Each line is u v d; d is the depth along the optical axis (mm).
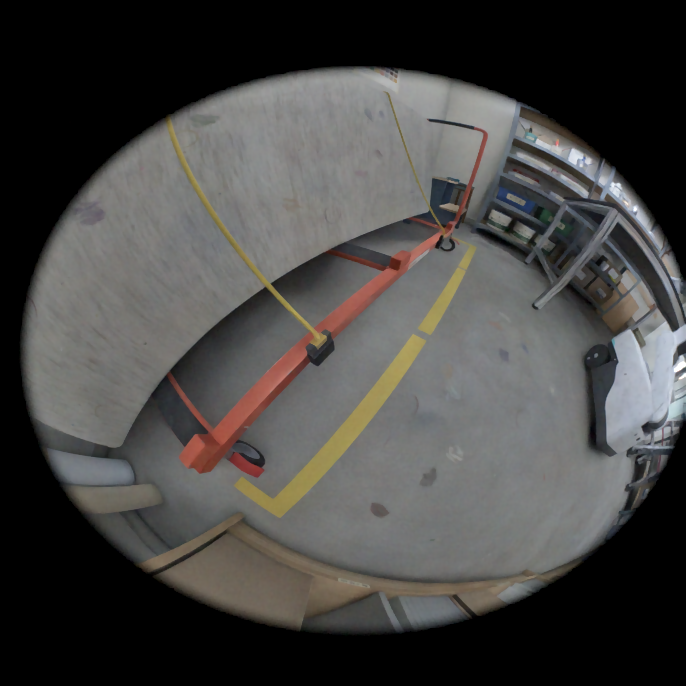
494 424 418
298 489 322
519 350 555
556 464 315
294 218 326
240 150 105
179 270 204
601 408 323
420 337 554
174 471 279
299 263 433
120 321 142
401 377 485
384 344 534
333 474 351
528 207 668
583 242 616
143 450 280
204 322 304
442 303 640
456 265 807
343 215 431
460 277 748
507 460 356
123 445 255
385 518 288
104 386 128
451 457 375
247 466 262
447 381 484
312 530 259
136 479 202
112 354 140
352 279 678
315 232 403
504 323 619
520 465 341
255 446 369
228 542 130
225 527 171
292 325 554
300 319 263
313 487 329
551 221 582
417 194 643
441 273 748
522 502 264
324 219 393
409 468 363
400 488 335
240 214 227
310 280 667
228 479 309
